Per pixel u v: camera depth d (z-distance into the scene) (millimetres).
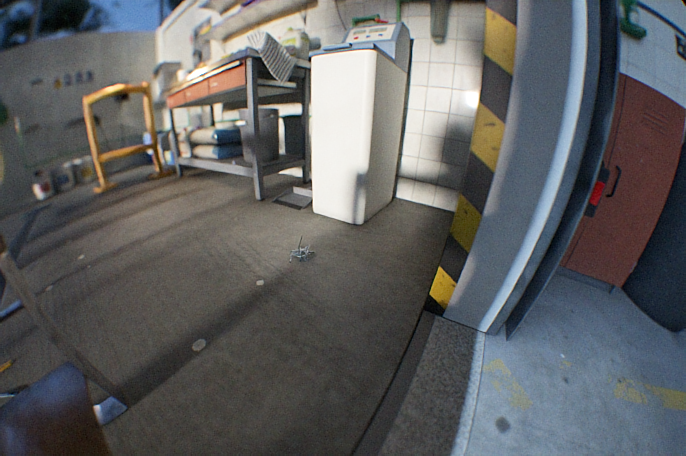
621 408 231
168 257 803
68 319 435
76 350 233
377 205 1237
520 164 360
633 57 364
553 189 337
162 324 520
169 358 435
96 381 241
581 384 341
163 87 2160
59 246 782
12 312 125
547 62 248
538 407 330
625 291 603
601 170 267
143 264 746
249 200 1388
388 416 372
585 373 363
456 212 475
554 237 417
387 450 311
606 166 489
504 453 266
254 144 1194
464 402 381
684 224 289
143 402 322
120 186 1833
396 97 1030
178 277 704
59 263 660
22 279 148
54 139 1659
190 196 1464
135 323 501
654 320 413
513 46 268
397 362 485
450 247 515
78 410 161
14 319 324
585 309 570
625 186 458
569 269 731
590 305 582
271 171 1386
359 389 426
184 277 708
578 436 234
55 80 1327
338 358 495
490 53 298
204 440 294
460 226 481
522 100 308
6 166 1065
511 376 417
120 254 788
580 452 201
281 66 1088
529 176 358
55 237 861
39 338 330
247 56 924
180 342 482
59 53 1181
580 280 709
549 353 450
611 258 567
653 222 403
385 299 676
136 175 2254
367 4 1023
